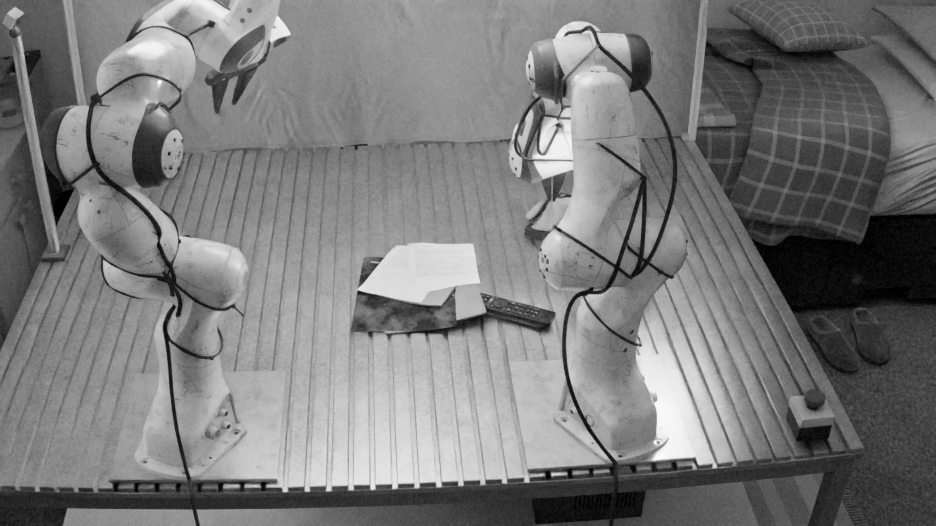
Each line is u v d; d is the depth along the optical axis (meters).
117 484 1.785
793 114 3.230
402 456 1.851
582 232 1.716
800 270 3.459
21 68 2.156
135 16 2.666
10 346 2.102
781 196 3.167
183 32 1.745
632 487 1.854
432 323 2.178
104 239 1.459
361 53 2.773
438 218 2.562
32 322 2.178
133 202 1.465
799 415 1.853
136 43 1.483
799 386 2.013
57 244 2.400
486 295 2.244
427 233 2.502
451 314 2.189
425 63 2.804
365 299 2.264
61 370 2.039
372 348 2.141
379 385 2.021
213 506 1.808
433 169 2.779
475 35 2.761
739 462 1.832
